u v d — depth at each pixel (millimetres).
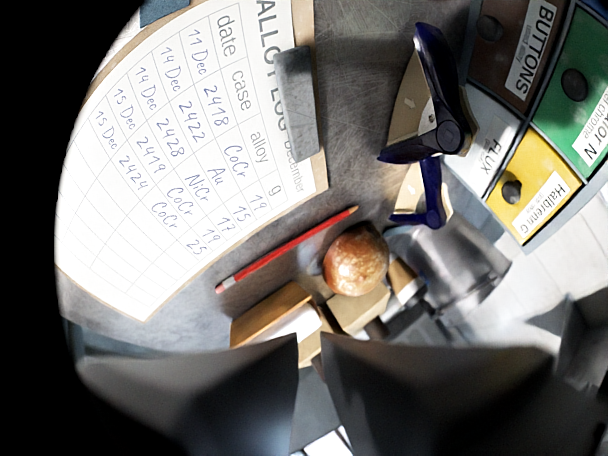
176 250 104
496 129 167
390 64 122
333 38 86
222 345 242
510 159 178
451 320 428
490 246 425
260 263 181
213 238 126
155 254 90
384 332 503
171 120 57
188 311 152
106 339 531
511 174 181
